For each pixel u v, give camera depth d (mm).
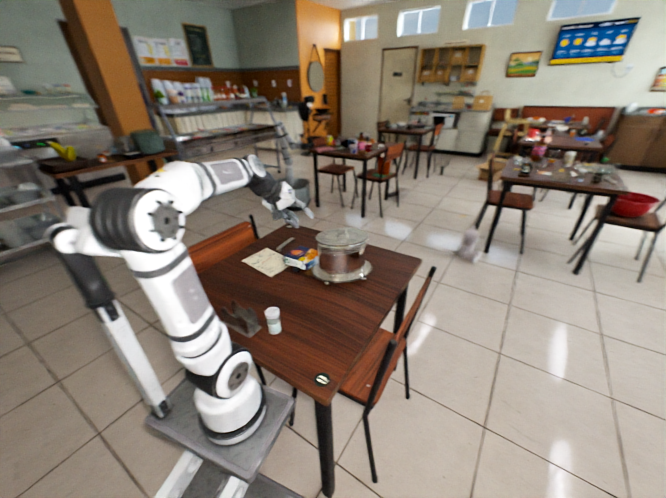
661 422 1417
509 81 5650
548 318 2020
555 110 5432
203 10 6093
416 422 1426
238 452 701
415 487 1204
